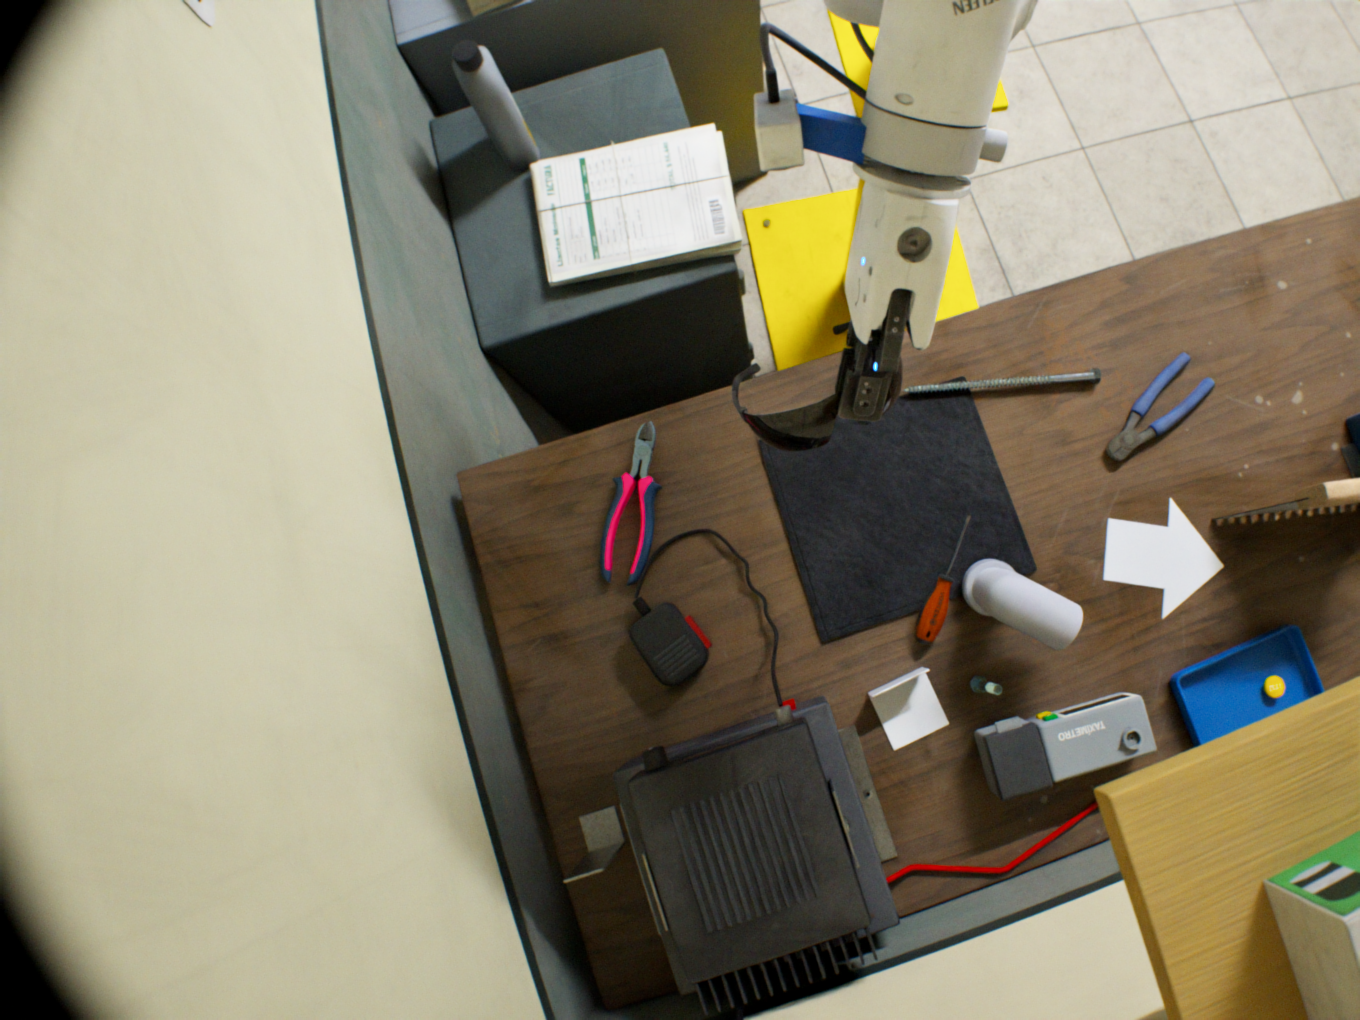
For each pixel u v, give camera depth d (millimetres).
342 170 827
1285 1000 328
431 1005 507
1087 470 863
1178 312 897
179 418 449
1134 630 832
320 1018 395
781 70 1967
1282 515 855
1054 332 892
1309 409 877
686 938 650
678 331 1353
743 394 877
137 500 393
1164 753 809
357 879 481
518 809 782
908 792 801
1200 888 338
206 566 437
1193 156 1932
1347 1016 290
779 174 1913
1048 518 853
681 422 871
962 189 460
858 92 496
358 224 835
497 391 1212
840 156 457
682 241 1179
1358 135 1954
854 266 511
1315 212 924
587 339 1267
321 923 430
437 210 1172
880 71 427
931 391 866
